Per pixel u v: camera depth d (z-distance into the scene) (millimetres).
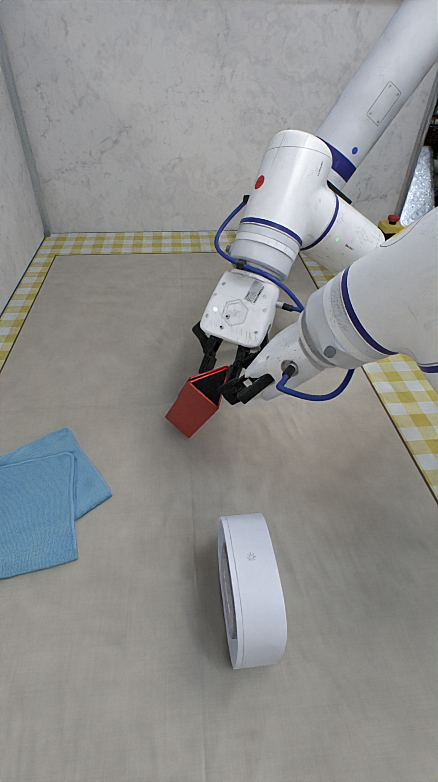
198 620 529
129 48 1155
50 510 630
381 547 608
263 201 580
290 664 495
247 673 487
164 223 1485
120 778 418
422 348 353
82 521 630
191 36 1150
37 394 839
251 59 1196
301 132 568
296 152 568
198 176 1391
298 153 568
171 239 1449
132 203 1429
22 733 442
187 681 480
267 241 579
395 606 547
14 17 1091
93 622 525
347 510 654
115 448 738
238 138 1327
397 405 839
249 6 1119
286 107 1283
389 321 354
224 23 1138
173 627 522
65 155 1314
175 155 1343
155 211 1454
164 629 521
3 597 545
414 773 425
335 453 740
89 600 545
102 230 1481
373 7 1144
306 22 1152
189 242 1432
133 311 1085
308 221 601
